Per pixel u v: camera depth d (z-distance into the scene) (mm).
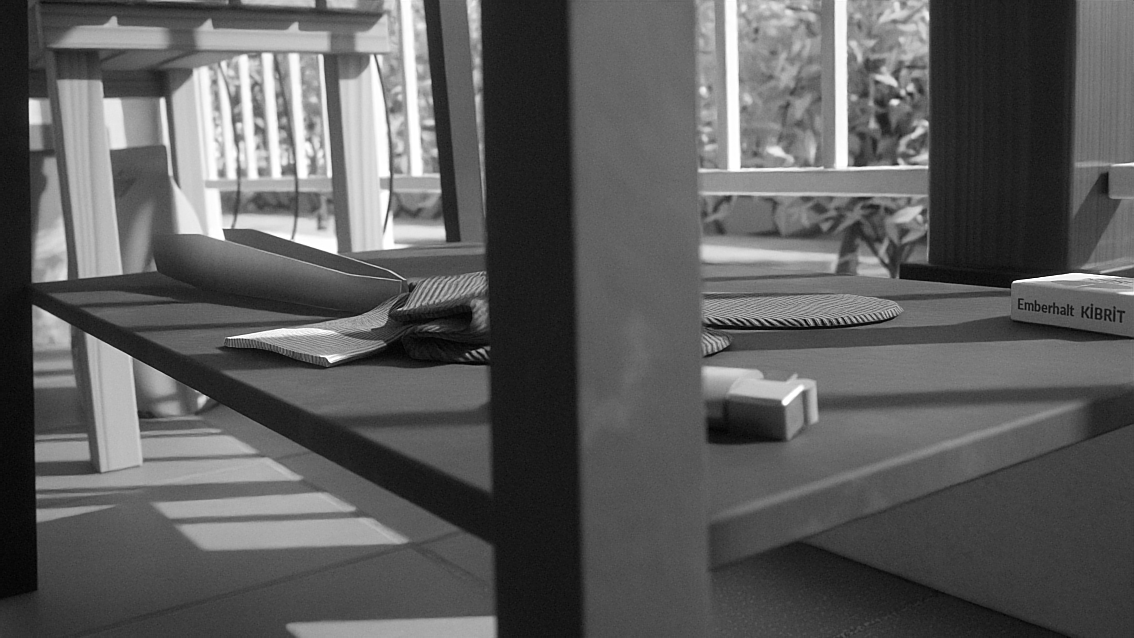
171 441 1123
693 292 172
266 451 1068
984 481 629
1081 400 278
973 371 316
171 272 647
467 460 247
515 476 173
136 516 884
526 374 169
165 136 2239
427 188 1329
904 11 1751
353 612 677
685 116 170
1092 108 622
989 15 644
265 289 557
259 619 673
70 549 812
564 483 162
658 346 168
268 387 338
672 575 170
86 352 993
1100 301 363
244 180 1876
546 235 163
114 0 941
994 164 654
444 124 861
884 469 232
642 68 165
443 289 448
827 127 811
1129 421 292
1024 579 615
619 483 164
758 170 868
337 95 1114
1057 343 352
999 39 641
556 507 164
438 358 365
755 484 220
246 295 578
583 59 158
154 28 978
